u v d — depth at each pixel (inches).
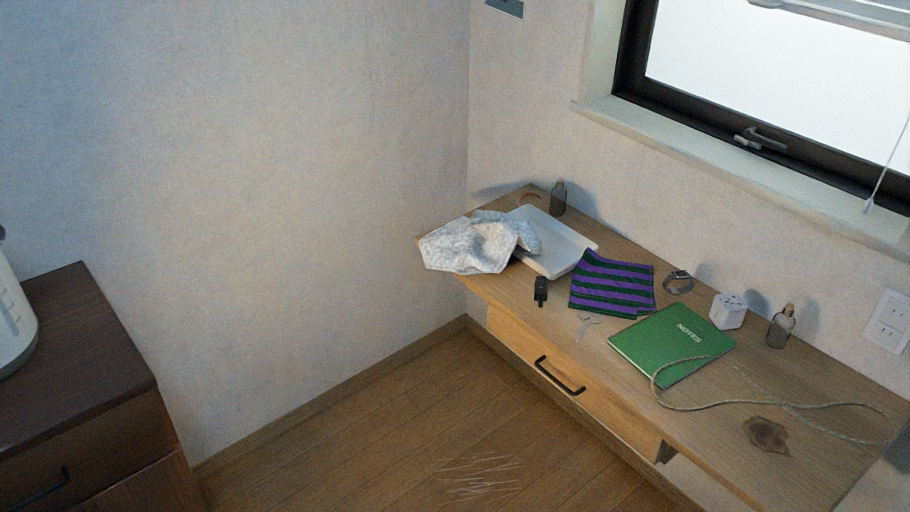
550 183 69.79
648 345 52.12
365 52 63.37
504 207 68.20
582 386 52.66
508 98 69.72
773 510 41.63
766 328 54.33
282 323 73.30
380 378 88.37
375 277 79.35
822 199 49.12
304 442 80.39
